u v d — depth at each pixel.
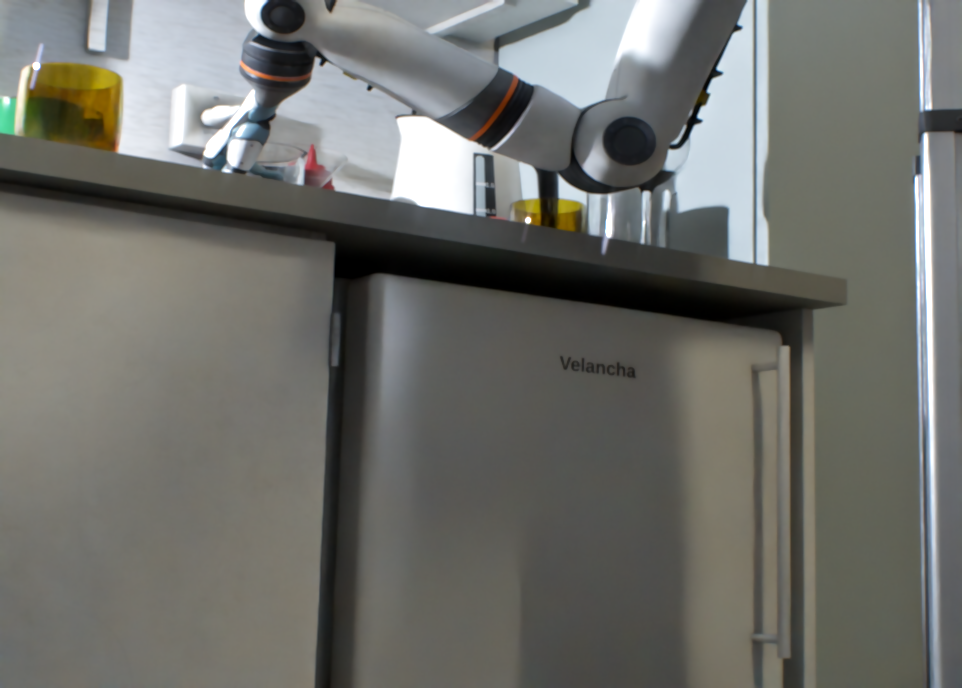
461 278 1.645
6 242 1.267
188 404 1.333
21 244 1.273
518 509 1.522
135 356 1.313
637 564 1.591
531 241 1.519
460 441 1.496
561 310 1.580
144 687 1.282
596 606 1.557
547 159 1.511
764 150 1.883
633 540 1.593
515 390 1.538
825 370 1.886
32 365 1.265
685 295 1.710
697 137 1.970
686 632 1.614
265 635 1.345
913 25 2.051
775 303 1.744
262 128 1.513
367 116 2.188
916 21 2.055
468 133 1.501
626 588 1.580
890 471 1.924
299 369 1.394
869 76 1.993
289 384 1.387
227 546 1.336
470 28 2.246
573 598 1.544
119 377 1.303
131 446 1.302
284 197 1.381
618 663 1.563
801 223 1.895
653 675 1.585
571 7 2.192
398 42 1.460
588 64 2.148
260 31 1.456
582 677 1.538
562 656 1.528
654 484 1.616
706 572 1.639
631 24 1.554
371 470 1.443
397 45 1.459
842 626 1.848
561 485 1.553
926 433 1.186
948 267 1.187
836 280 1.737
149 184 1.314
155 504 1.306
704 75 1.546
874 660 1.869
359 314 1.481
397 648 1.432
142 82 2.013
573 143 1.509
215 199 1.345
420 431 1.474
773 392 1.722
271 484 1.365
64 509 1.265
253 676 1.334
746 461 1.688
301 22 1.439
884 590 1.892
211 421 1.343
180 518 1.317
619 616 1.571
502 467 1.518
